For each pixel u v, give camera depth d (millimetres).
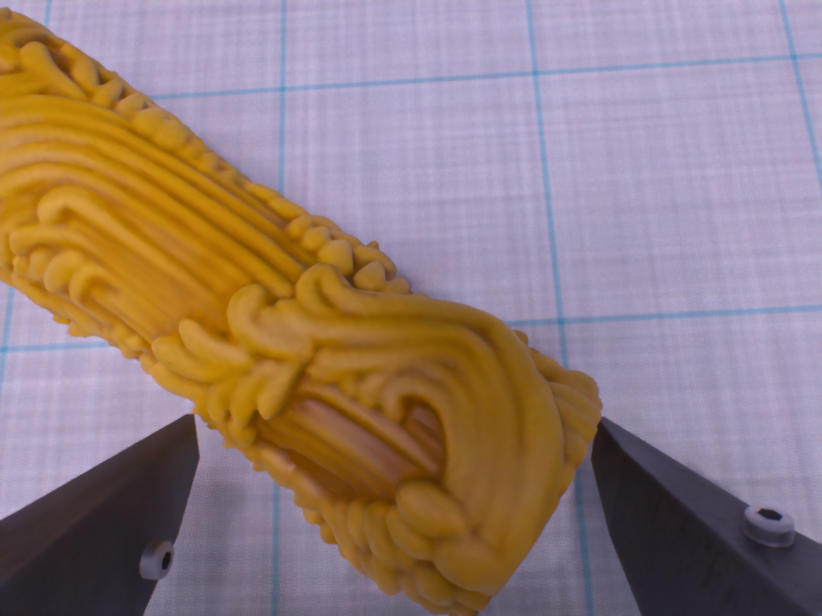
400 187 166
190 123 174
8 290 163
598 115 169
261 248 115
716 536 84
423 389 104
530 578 141
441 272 160
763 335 152
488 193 165
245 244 115
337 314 106
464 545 97
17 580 74
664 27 175
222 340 107
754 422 147
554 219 162
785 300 154
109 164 117
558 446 98
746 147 165
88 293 118
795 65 171
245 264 112
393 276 127
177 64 179
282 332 105
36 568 77
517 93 172
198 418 153
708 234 159
